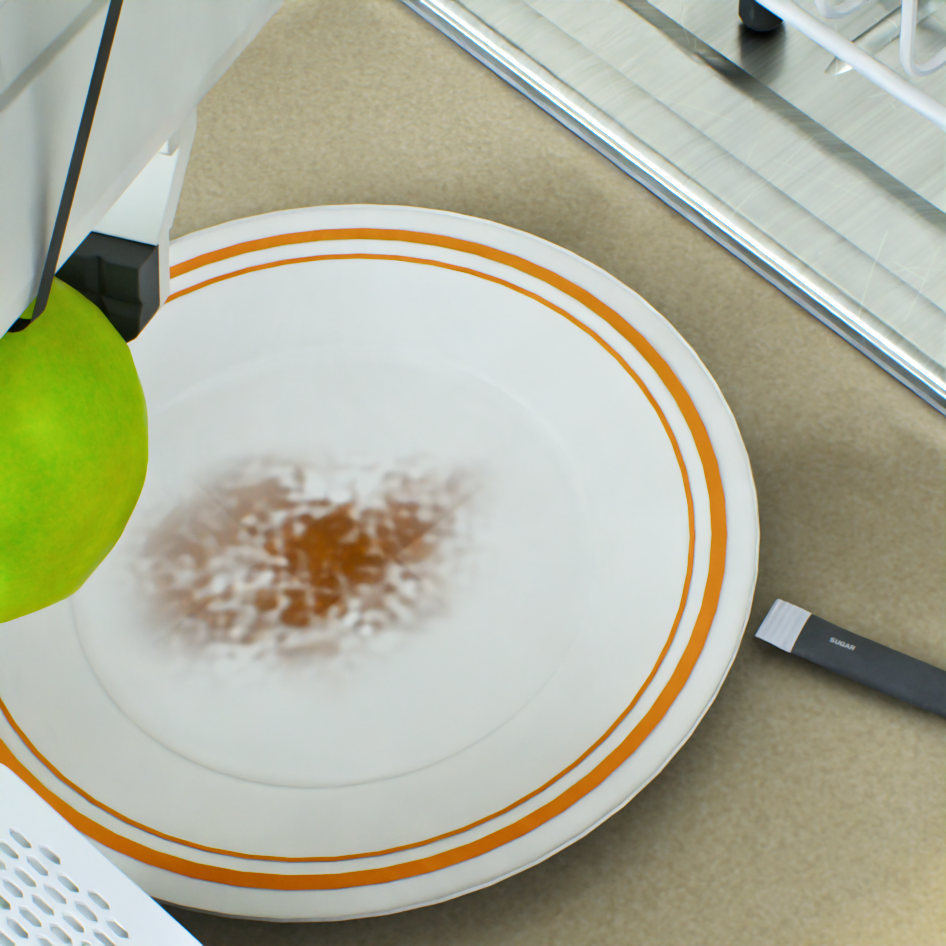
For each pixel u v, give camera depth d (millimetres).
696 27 672
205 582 566
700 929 515
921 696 536
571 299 594
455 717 542
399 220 612
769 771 535
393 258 607
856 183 627
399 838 517
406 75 663
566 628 553
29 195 373
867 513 572
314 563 567
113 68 394
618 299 593
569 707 537
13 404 409
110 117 397
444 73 662
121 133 403
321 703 547
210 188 644
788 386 595
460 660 551
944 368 590
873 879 519
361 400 595
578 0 672
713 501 557
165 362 600
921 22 667
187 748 542
